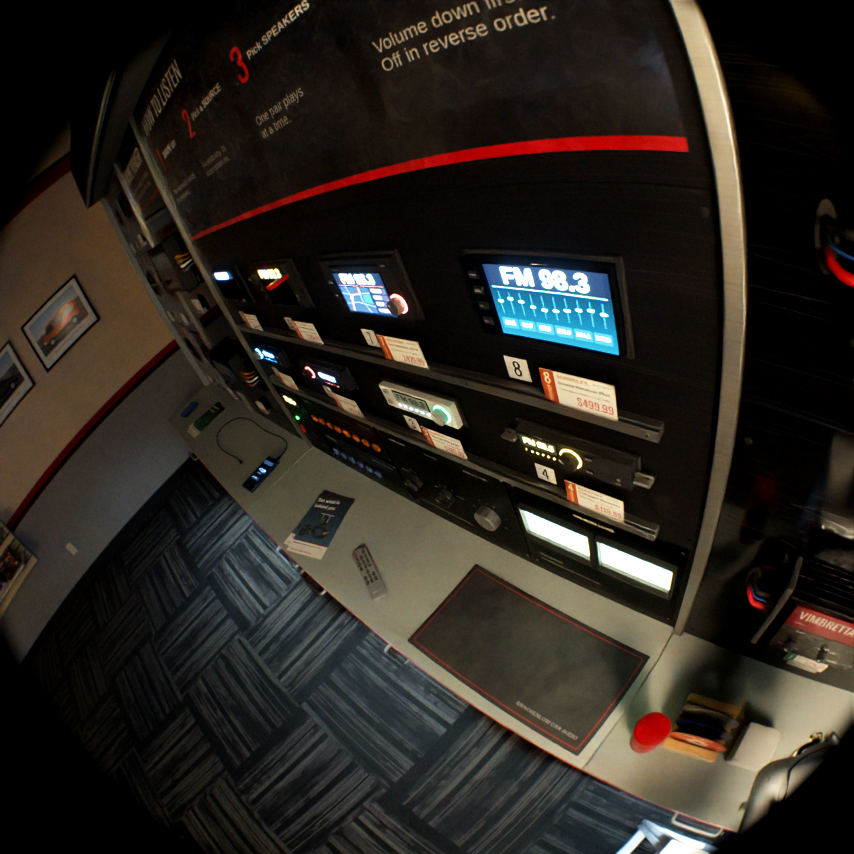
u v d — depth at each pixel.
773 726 0.516
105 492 2.927
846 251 0.204
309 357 1.000
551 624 0.868
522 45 0.258
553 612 0.887
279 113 0.481
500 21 0.247
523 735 0.709
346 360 0.893
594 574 0.822
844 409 0.282
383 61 0.339
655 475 0.526
